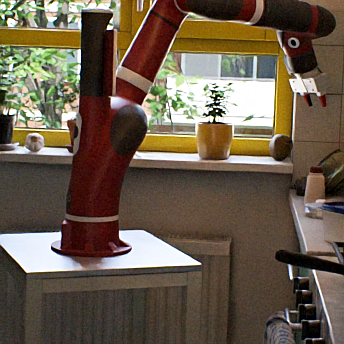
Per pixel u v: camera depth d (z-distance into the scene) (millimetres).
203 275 3124
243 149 3265
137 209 3225
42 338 3195
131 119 2497
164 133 3306
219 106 3134
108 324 3167
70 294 3166
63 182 3234
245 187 3188
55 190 3239
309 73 2956
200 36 3208
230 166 3059
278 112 3242
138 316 2848
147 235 2778
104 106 2497
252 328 3239
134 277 2377
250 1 2620
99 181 2478
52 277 2306
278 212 3189
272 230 3197
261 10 2645
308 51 2935
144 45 2691
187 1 2623
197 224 3214
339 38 3103
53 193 3241
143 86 2699
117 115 2505
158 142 3285
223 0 2568
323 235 2305
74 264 2380
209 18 2602
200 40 3232
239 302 3233
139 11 3215
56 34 3267
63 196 3239
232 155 3251
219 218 3206
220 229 3210
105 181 2480
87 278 2337
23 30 3274
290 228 3192
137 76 2687
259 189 3185
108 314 3163
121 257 2477
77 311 3170
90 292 3160
